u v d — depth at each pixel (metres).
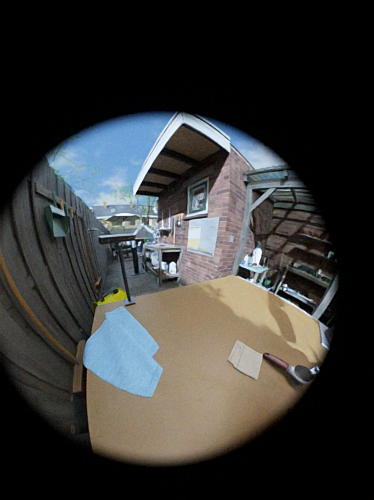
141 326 0.392
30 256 0.313
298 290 1.320
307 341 0.204
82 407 0.334
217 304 0.519
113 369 0.236
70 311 0.698
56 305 0.516
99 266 2.230
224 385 0.193
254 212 1.137
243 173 0.713
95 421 0.112
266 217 1.370
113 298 1.146
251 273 2.088
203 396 0.178
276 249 1.656
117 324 0.375
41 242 0.399
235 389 0.175
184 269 2.085
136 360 0.261
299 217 0.908
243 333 0.338
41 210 0.344
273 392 0.128
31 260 0.322
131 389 0.195
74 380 0.385
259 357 0.232
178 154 0.772
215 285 0.725
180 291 0.648
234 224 1.072
